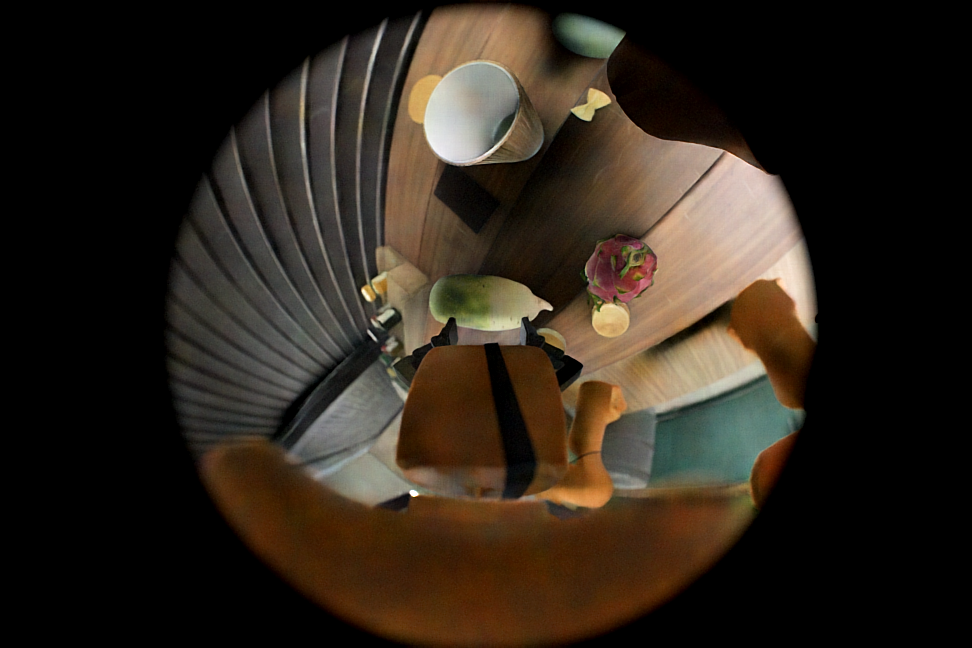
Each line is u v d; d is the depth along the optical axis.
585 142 0.115
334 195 0.265
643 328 0.217
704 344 0.242
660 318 0.190
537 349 0.136
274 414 0.404
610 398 0.470
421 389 0.098
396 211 0.332
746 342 0.122
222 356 0.143
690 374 0.300
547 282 0.271
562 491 0.321
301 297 0.359
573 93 0.075
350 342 0.747
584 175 0.144
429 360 0.125
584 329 0.285
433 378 0.106
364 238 0.456
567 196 0.172
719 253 0.091
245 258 0.142
